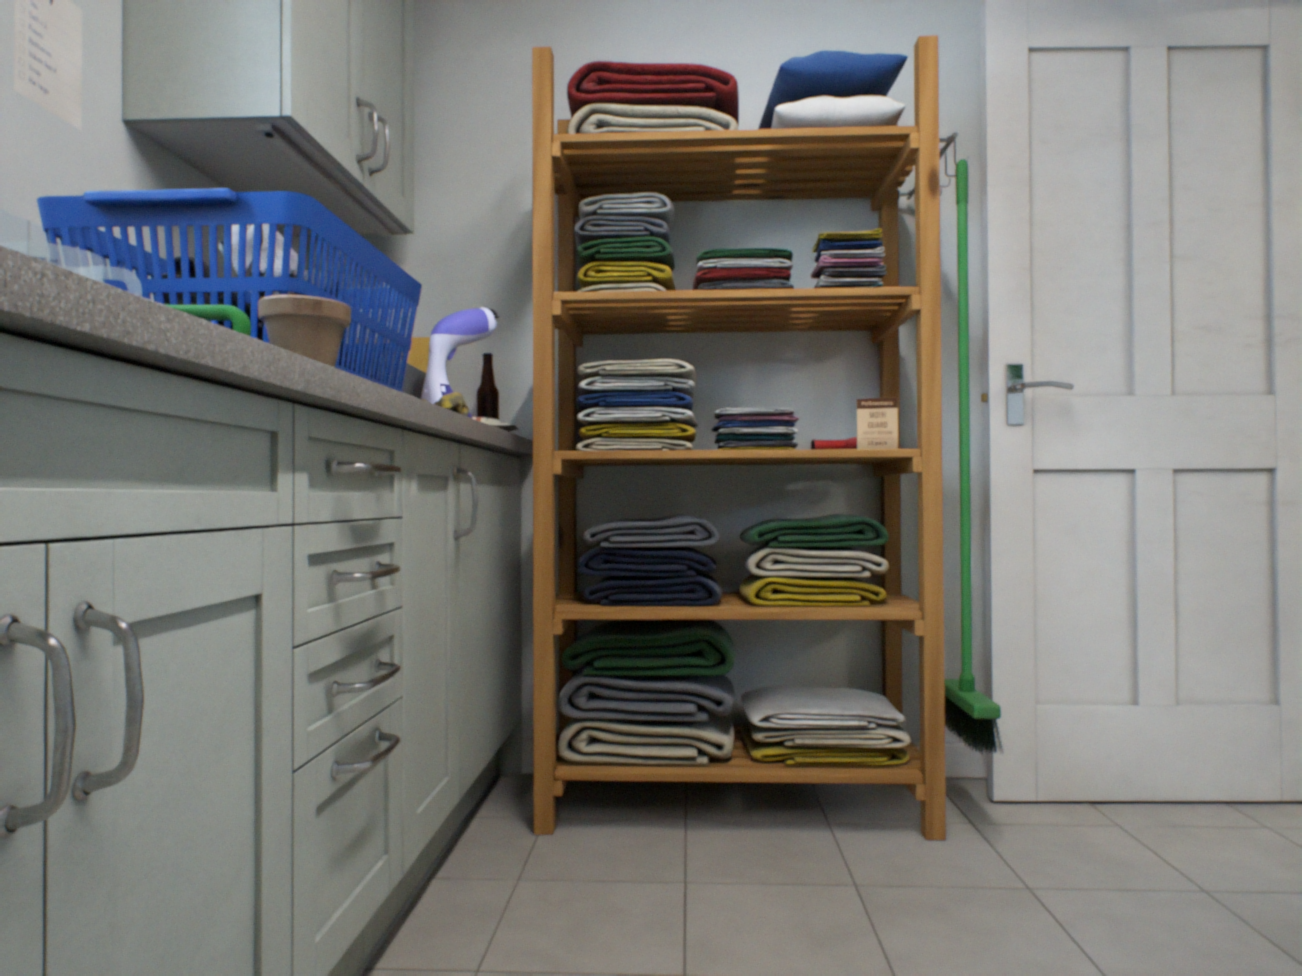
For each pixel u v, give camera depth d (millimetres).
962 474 1932
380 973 1373
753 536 2019
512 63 2404
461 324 1936
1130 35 2140
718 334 2365
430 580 1561
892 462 2101
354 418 1189
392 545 1351
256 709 929
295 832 1004
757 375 2358
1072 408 2127
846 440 2130
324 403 1050
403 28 2246
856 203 2353
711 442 2362
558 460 1944
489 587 1987
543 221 1954
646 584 2025
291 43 1595
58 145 1444
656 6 2387
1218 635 2128
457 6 2414
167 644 773
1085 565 2134
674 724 2018
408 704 1410
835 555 2004
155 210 1178
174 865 782
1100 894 1635
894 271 2288
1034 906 1588
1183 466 2122
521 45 2403
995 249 2135
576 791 2222
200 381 814
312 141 1708
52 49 1431
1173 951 1430
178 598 777
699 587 2024
